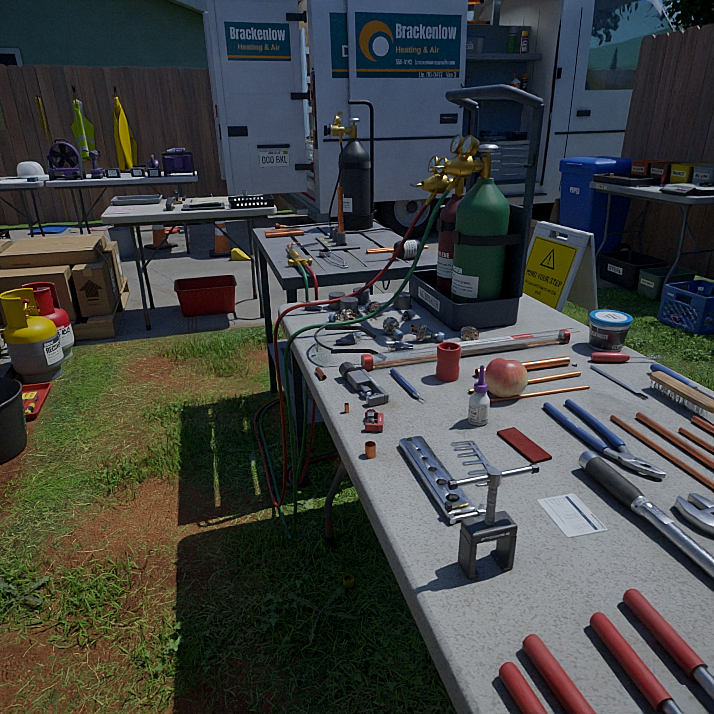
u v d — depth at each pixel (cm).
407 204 576.2
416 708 126.6
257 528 179.6
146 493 199.6
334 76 506.4
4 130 643.0
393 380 115.4
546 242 343.5
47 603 155.6
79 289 331.1
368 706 127.2
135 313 382.3
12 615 152.2
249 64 501.6
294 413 198.1
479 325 141.2
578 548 70.5
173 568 166.5
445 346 115.6
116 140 671.9
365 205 233.3
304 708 127.0
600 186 419.7
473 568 65.3
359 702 128.0
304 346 133.1
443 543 71.5
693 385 107.8
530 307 157.2
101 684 133.3
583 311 373.7
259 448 225.4
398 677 133.5
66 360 310.6
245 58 498.9
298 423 190.8
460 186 151.6
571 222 474.7
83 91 649.4
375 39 498.9
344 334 140.0
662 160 432.9
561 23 546.3
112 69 648.9
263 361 305.2
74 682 133.9
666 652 57.0
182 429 240.0
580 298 346.4
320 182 538.2
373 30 496.0
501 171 602.6
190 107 686.0
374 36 497.8
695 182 381.8
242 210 332.0
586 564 68.0
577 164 447.0
